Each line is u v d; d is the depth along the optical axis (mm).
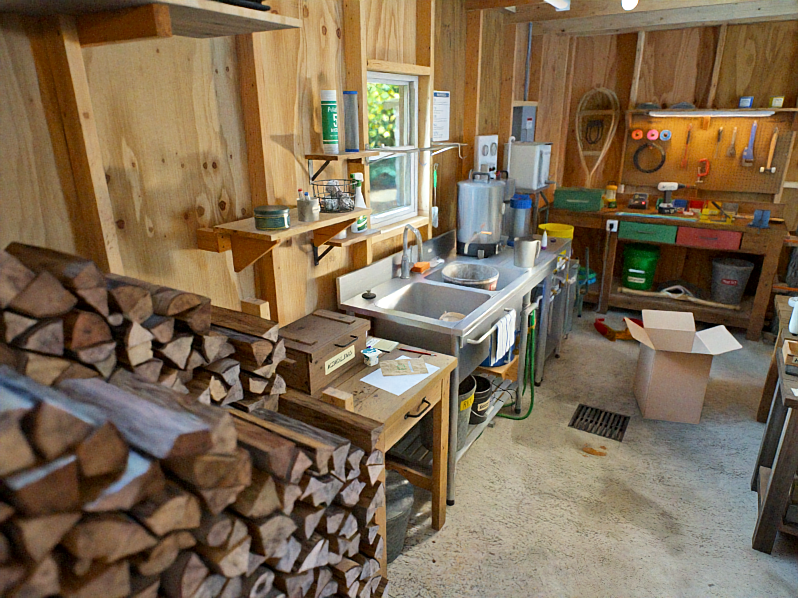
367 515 1529
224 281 1936
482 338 2154
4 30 1240
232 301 1986
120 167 1533
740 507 2401
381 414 1657
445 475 2224
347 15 2233
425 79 2791
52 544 736
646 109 4418
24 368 995
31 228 1361
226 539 1022
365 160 2405
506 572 2071
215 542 981
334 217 1870
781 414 2342
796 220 4326
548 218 4695
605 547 2186
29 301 994
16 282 966
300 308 2330
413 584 2021
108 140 1490
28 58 1291
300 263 2279
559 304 3807
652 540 2220
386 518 1976
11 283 958
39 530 717
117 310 1164
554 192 4672
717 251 4691
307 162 2207
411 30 2703
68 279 1042
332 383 1848
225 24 1413
